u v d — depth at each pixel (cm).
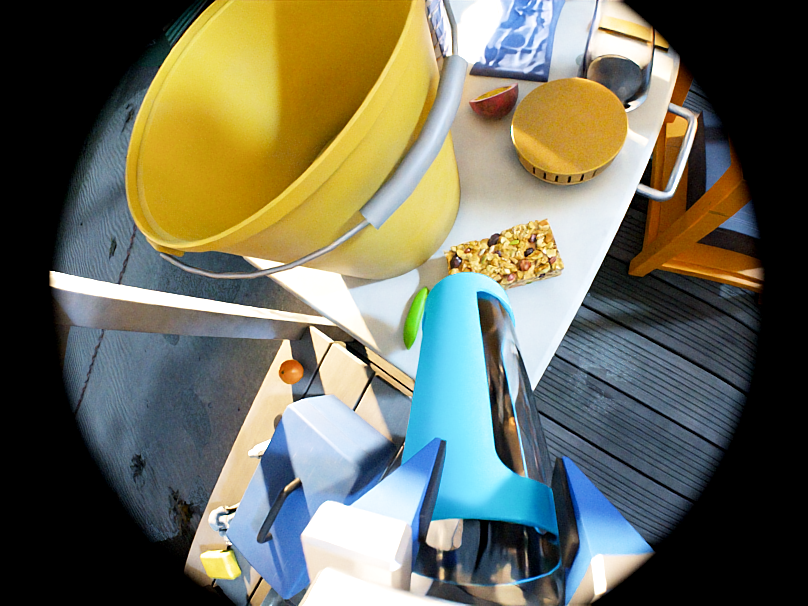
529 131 32.0
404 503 7.4
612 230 31.6
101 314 36.1
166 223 21.9
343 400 69.5
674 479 63.5
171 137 26.5
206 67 27.1
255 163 35.2
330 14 27.0
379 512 7.1
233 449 79.1
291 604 62.3
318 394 72.0
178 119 26.9
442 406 12.8
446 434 11.4
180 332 48.0
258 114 33.5
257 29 27.2
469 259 32.8
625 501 66.7
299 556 51.1
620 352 73.3
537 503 9.0
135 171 23.1
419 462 9.2
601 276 77.6
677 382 67.3
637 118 32.0
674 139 62.3
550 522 8.6
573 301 31.9
